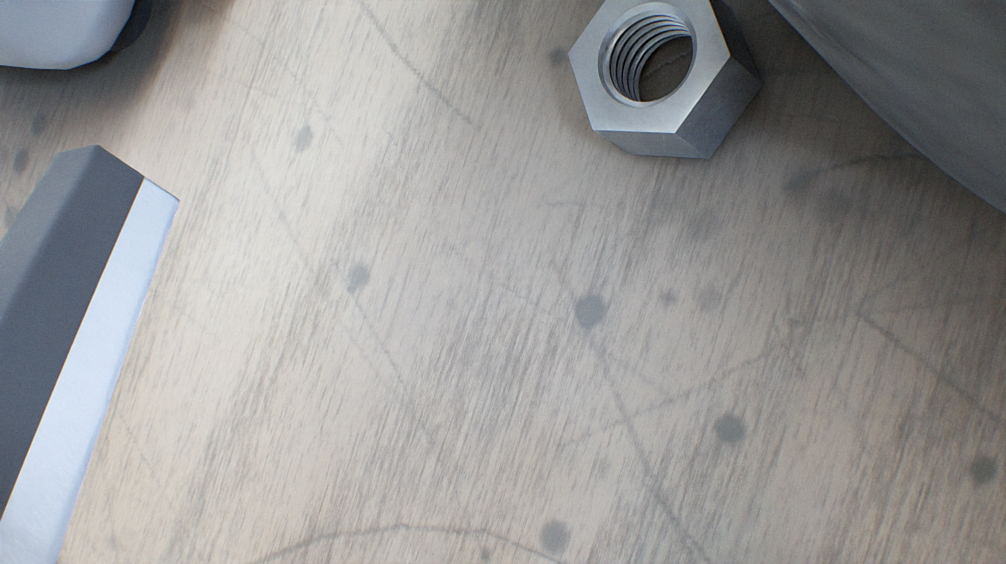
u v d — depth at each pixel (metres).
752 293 0.264
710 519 0.259
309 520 0.307
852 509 0.245
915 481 0.240
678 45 0.284
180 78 0.359
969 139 0.191
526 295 0.290
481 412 0.290
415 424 0.298
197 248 0.342
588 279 0.283
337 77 0.330
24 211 0.087
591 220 0.286
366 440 0.304
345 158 0.323
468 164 0.305
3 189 0.389
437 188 0.308
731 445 0.260
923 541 0.237
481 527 0.284
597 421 0.276
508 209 0.297
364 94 0.325
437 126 0.311
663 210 0.278
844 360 0.252
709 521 0.259
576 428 0.278
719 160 0.274
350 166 0.322
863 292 0.253
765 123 0.270
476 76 0.309
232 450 0.323
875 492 0.243
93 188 0.092
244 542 0.315
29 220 0.086
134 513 0.336
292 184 0.330
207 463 0.326
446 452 0.292
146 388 0.342
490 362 0.291
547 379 0.283
